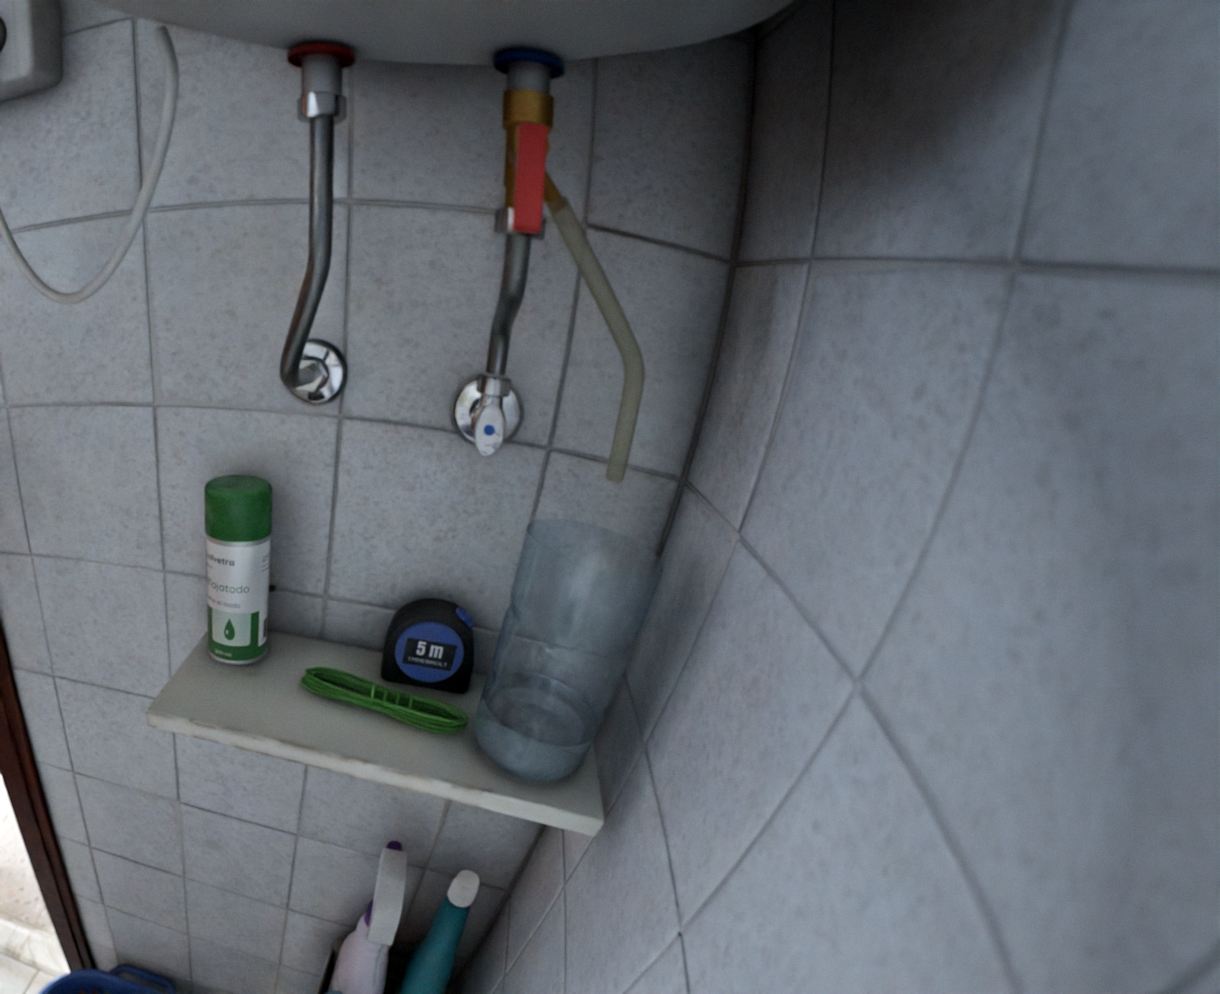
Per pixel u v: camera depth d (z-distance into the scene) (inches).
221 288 14.98
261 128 11.68
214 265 14.60
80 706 28.21
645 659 14.74
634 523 14.39
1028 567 2.74
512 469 15.08
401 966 30.23
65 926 42.50
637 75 7.33
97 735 29.00
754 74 5.77
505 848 23.42
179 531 20.63
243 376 16.45
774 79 5.17
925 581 4.47
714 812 9.58
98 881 37.76
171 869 33.56
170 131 8.44
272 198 12.89
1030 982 2.23
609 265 10.74
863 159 3.78
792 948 6.26
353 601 19.79
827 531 6.74
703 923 8.97
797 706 7.37
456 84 9.33
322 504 18.08
